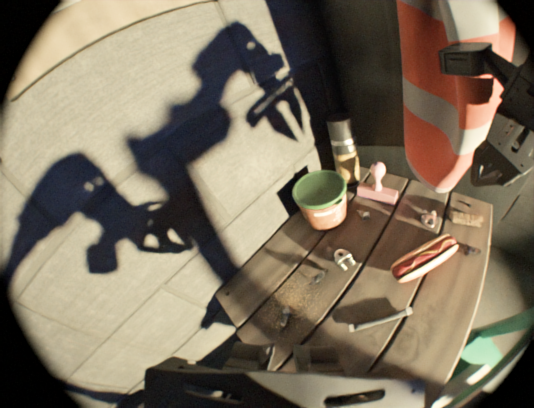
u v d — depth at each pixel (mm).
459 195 320
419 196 370
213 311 411
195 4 177
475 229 253
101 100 157
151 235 258
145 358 291
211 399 53
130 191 220
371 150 505
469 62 91
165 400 51
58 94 116
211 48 227
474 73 92
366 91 390
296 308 302
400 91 327
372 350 205
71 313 171
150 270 269
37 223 129
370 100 399
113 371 233
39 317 128
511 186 230
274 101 341
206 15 198
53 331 144
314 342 246
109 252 213
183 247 305
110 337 228
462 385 238
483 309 471
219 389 65
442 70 121
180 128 248
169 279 303
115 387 238
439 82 202
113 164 193
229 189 338
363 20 267
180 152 260
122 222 221
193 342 386
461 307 184
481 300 501
